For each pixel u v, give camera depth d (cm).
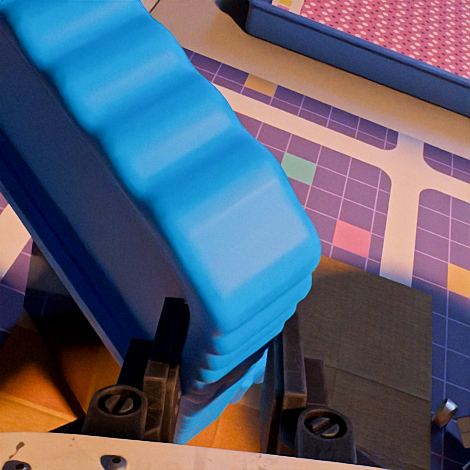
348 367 54.2
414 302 61.0
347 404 51.9
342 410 51.4
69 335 43.6
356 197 69.3
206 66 77.9
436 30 98.5
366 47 82.2
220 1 88.8
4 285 51.3
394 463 49.5
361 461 15.6
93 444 12.2
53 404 45.6
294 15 81.2
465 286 64.8
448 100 84.5
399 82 84.3
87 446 12.2
